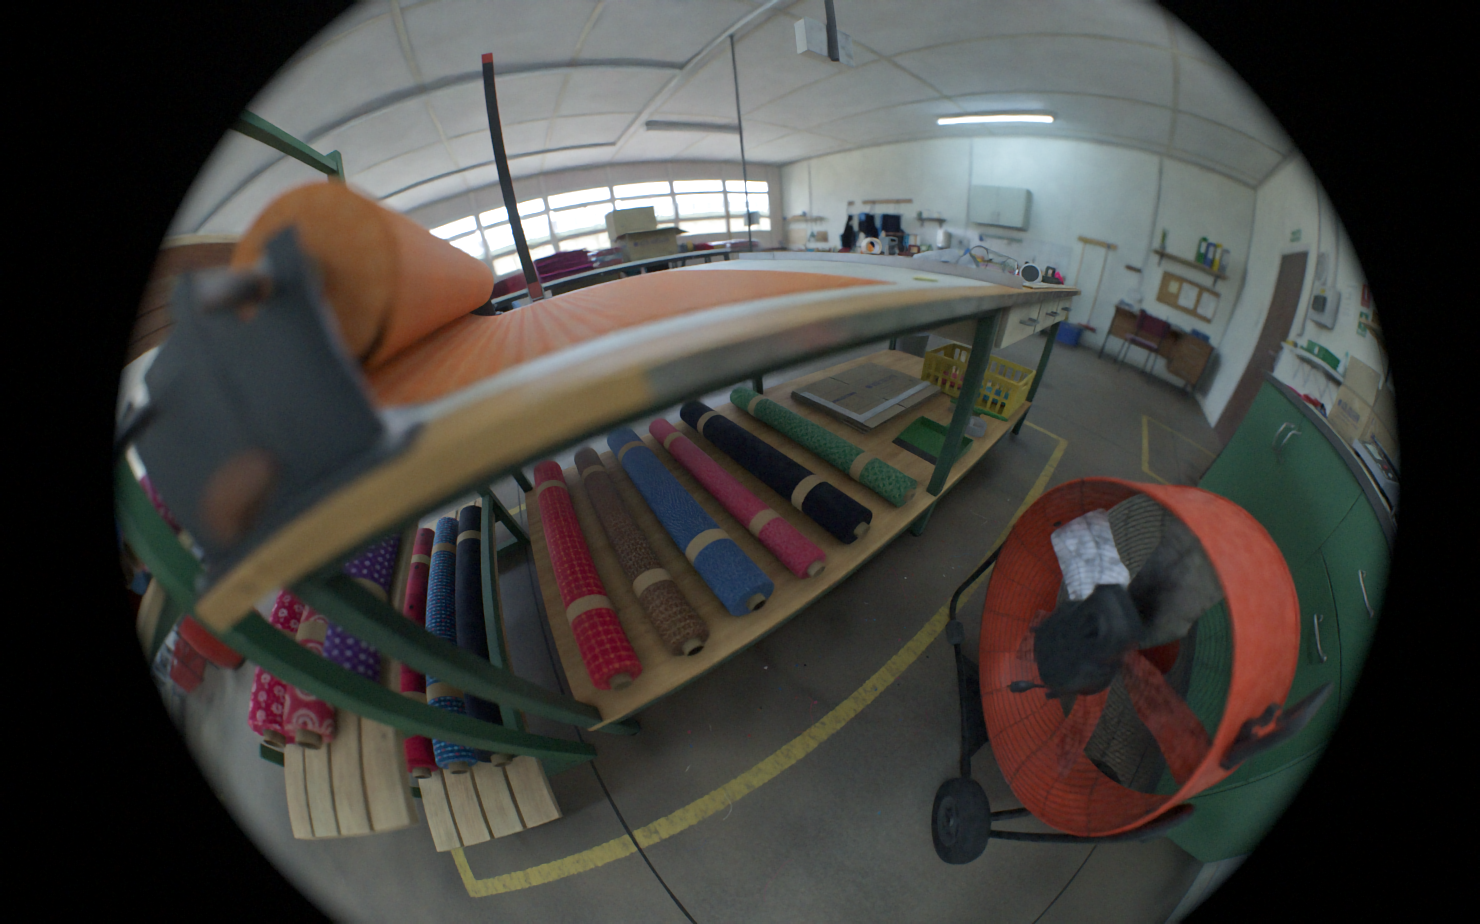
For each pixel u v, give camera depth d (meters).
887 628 0.857
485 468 0.153
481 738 0.316
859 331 0.273
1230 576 0.133
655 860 0.393
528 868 0.312
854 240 5.367
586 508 1.030
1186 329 1.865
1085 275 2.697
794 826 0.465
